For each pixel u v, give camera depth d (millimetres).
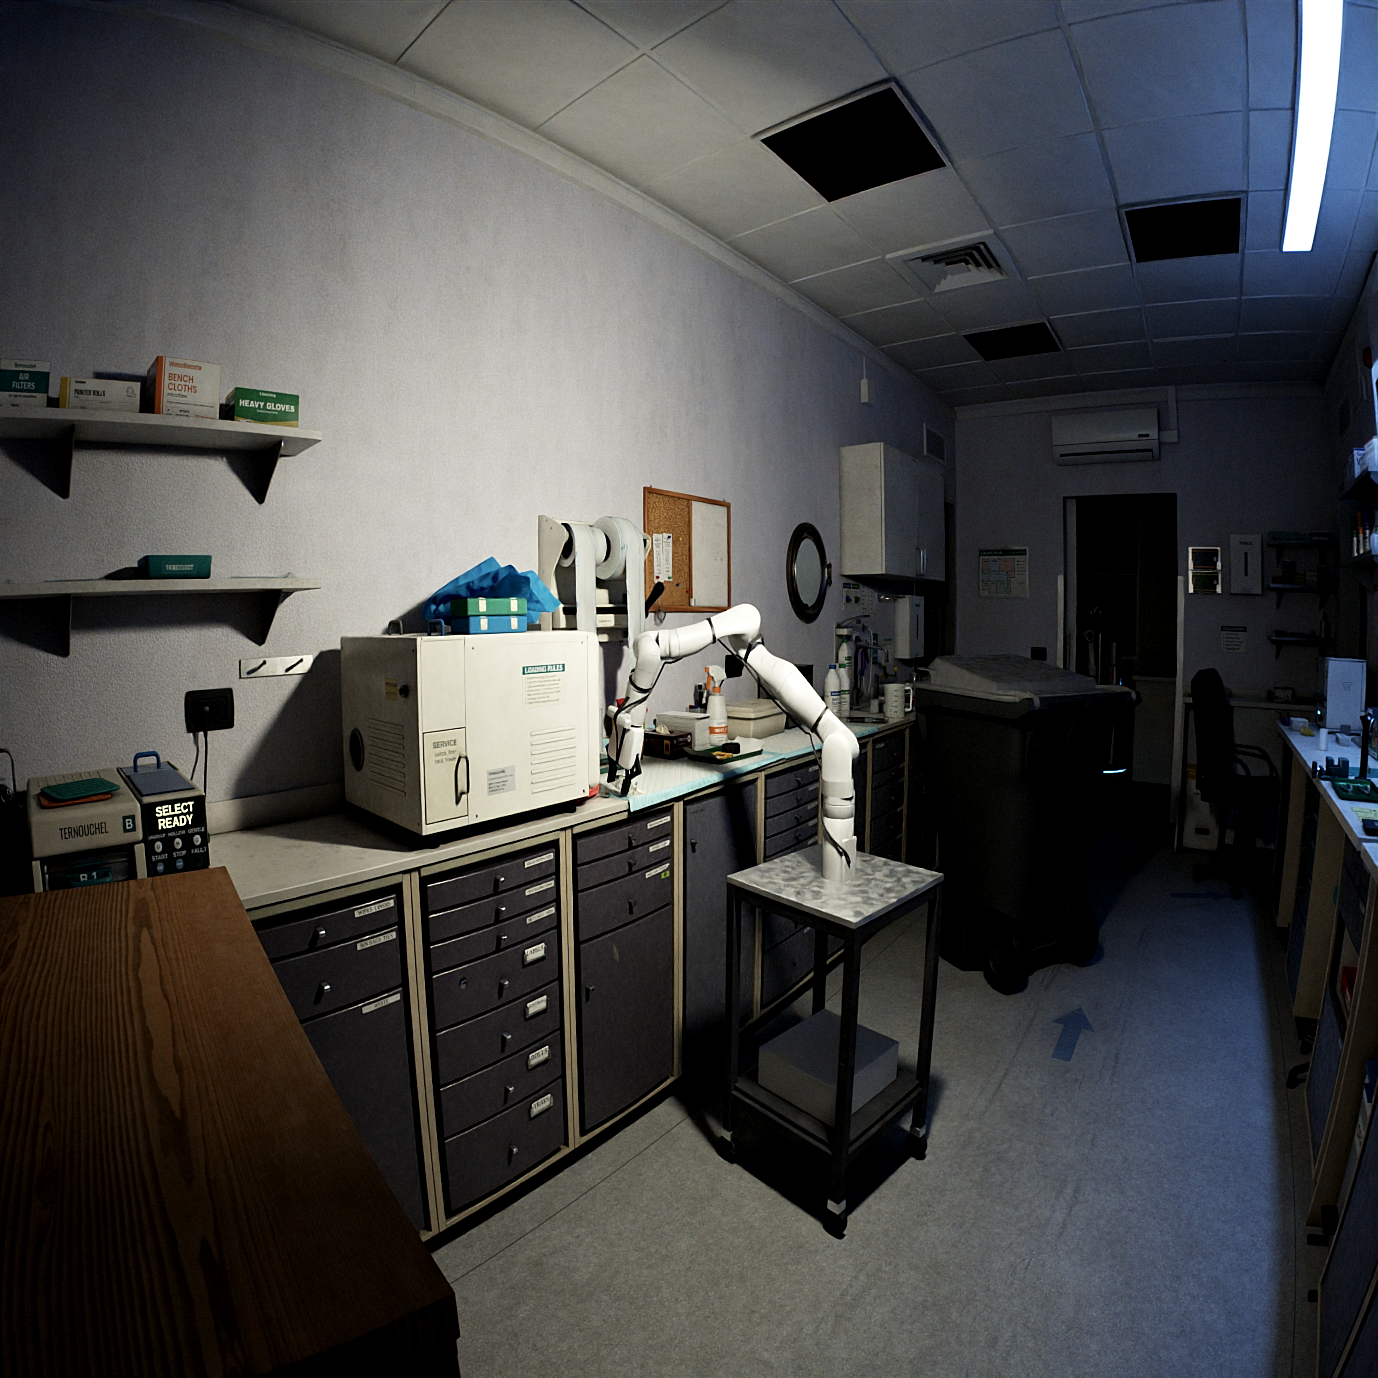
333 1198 491
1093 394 5086
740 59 2071
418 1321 404
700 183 2822
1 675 1316
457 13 1818
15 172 1209
